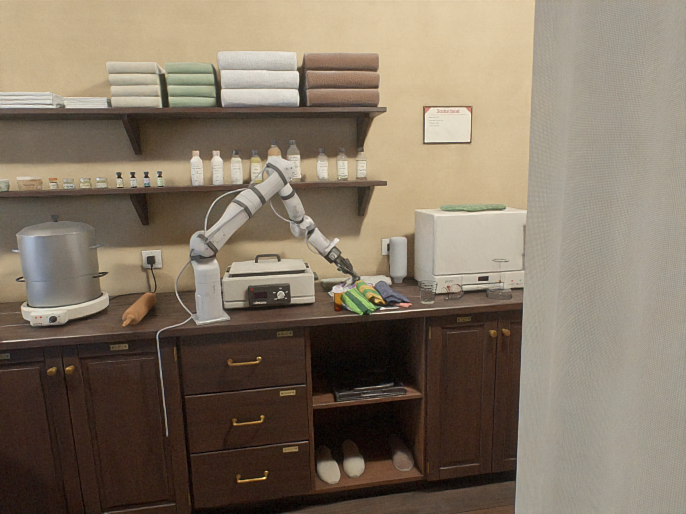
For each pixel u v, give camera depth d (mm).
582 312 430
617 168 390
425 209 2192
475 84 2255
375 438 2268
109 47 1967
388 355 2334
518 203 2404
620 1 371
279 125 2138
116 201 2081
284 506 1949
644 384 351
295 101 1901
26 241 1683
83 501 1747
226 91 1852
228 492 1828
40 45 1924
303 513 1906
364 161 2080
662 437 339
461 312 1833
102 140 2027
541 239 508
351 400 1890
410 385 2007
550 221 494
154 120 2047
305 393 1806
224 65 1836
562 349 451
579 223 420
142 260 2146
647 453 352
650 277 345
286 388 1790
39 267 1695
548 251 501
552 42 472
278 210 2207
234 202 1724
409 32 2160
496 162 2344
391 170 2263
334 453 2156
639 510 363
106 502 1755
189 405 1738
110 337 1626
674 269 321
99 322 1747
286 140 2156
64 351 1628
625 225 391
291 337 1756
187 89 1856
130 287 2159
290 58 1856
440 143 2271
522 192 2397
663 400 336
